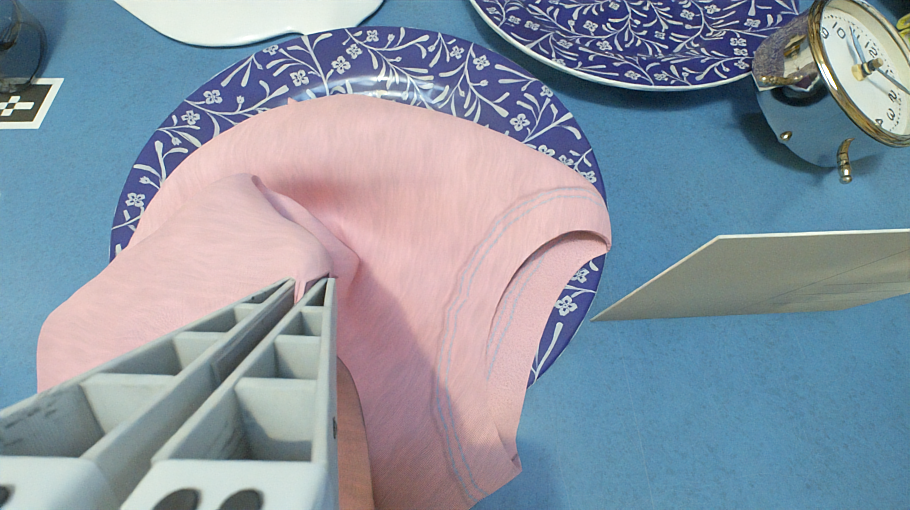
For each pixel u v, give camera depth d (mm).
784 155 255
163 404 55
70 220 221
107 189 230
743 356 199
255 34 278
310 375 78
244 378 61
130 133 247
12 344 192
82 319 131
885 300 214
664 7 303
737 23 282
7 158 237
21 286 204
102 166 236
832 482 177
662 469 177
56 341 134
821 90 207
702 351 200
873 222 235
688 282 146
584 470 176
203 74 270
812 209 238
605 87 276
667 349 200
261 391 60
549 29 275
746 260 126
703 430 184
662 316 202
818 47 205
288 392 60
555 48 259
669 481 175
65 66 269
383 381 164
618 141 256
